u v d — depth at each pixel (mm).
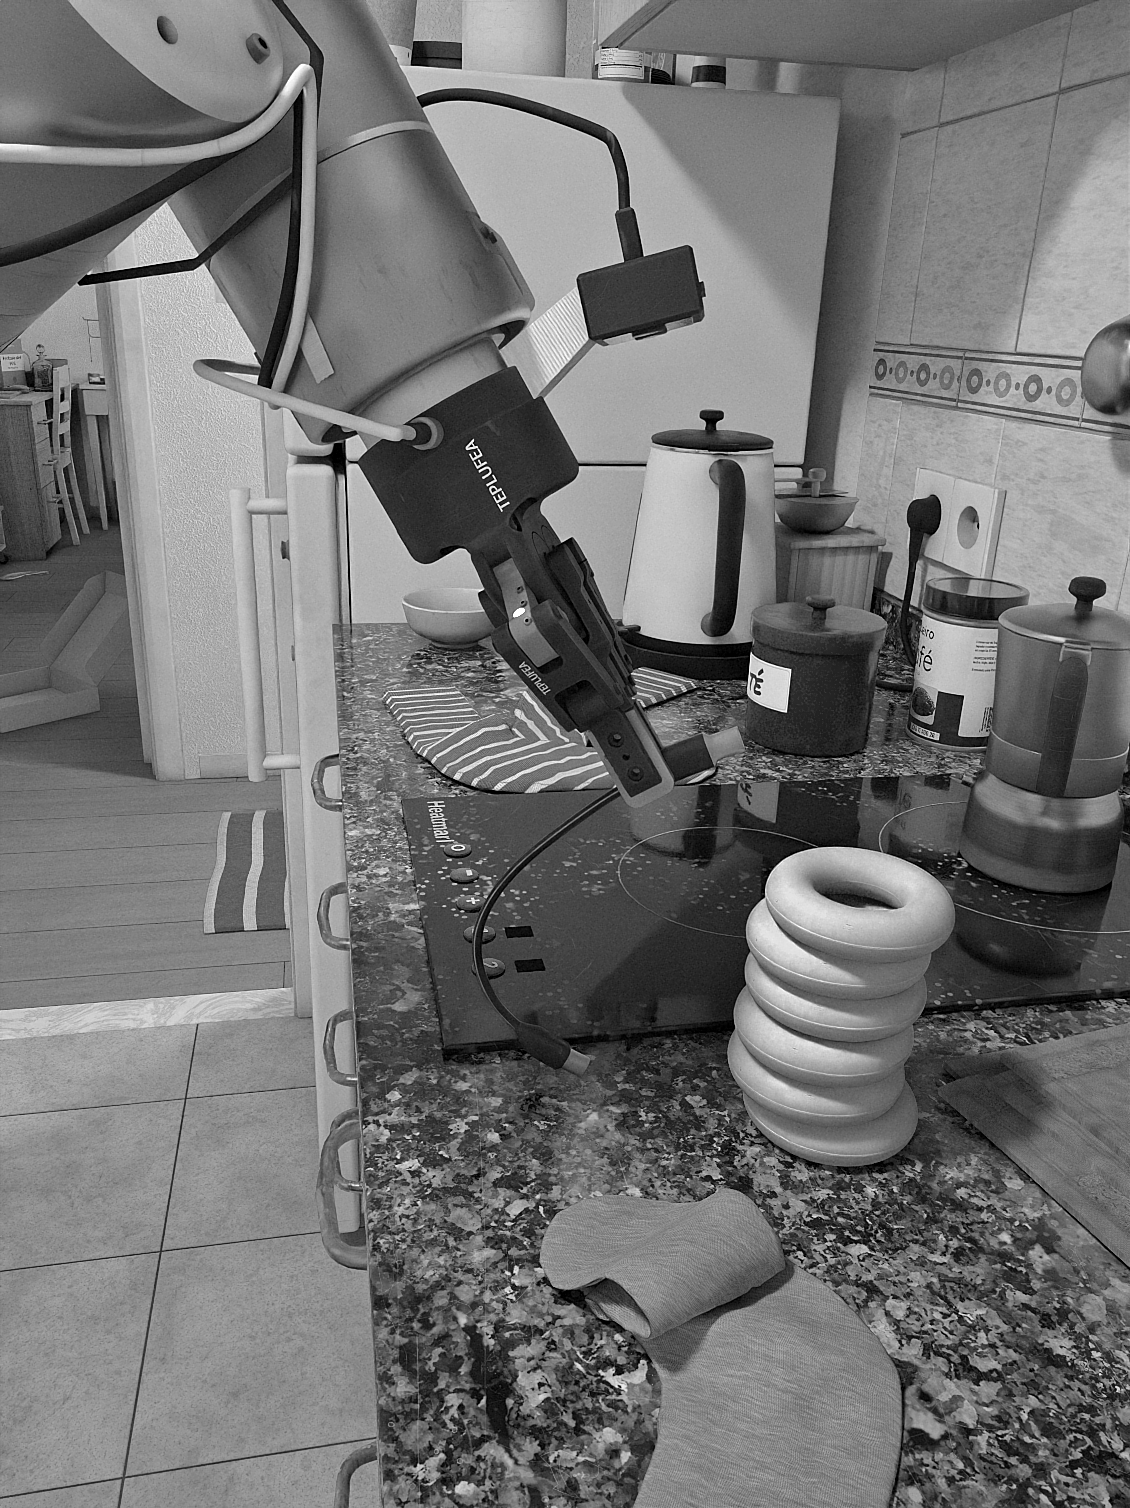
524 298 474
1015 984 621
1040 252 996
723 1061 559
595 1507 350
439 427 417
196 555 3002
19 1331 1497
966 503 1104
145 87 320
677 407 1297
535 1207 464
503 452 426
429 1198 467
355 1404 1412
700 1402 381
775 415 1322
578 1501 352
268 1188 1745
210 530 2987
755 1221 428
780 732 946
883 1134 487
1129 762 889
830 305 1412
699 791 855
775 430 1328
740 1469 360
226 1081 1978
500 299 422
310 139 372
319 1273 1597
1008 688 708
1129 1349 411
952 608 938
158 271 414
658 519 1126
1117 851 729
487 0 1208
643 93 1181
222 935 2427
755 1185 480
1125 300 895
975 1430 379
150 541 2955
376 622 1316
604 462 1304
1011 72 1028
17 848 2773
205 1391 1423
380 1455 364
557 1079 541
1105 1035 565
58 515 5929
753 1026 487
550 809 816
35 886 2600
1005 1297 430
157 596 3005
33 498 5599
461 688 1086
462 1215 459
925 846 779
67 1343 1482
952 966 636
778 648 927
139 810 2998
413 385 424
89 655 3784
